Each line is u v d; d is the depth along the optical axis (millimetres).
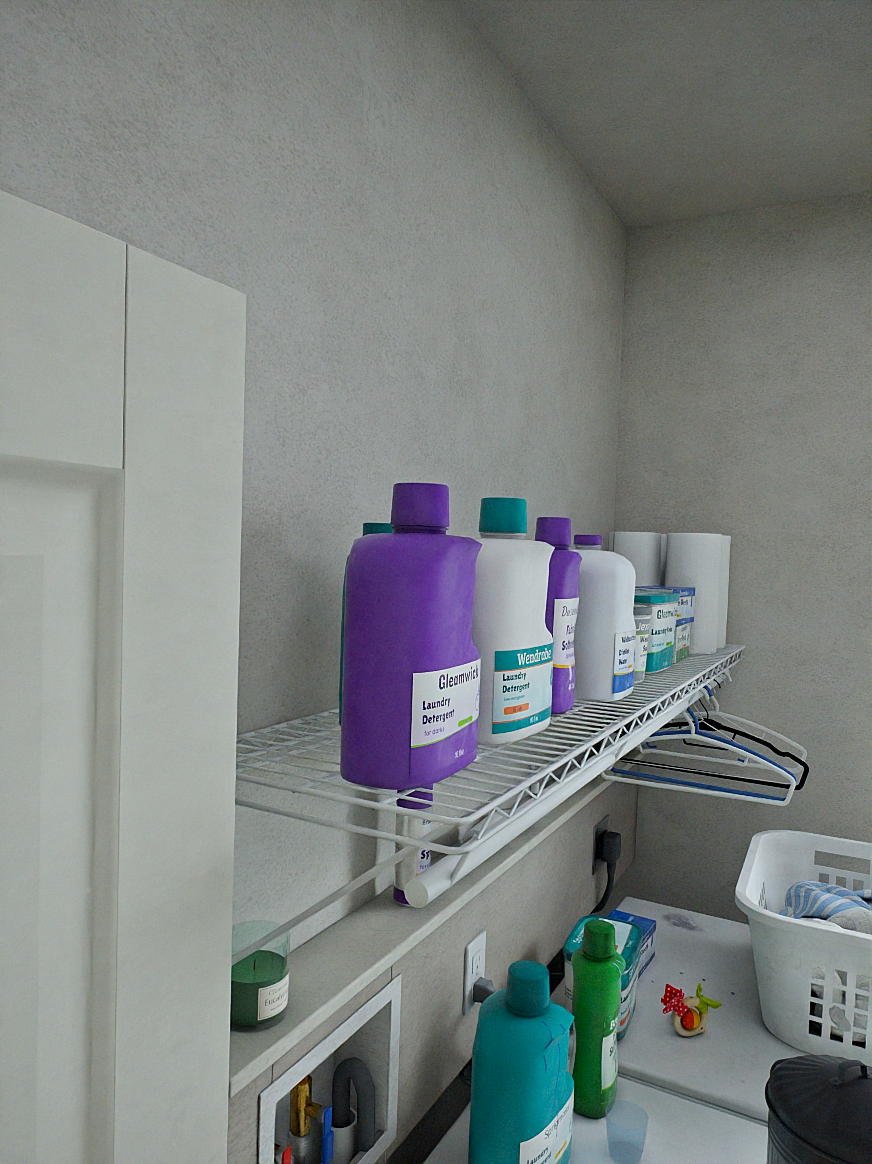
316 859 1121
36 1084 505
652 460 2235
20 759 484
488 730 944
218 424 610
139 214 805
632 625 1303
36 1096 505
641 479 2251
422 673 761
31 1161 504
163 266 557
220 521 617
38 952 501
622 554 1972
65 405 496
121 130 781
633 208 2123
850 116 1649
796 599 2072
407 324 1260
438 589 771
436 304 1337
